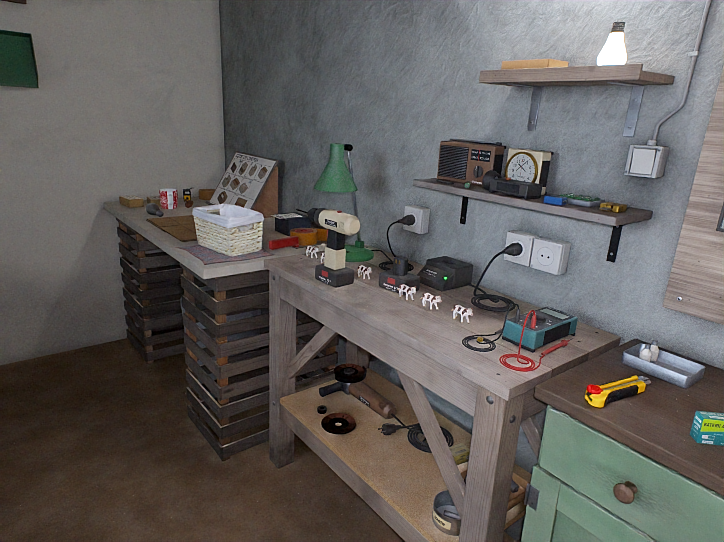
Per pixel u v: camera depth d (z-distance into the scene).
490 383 1.028
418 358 1.215
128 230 2.716
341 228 1.440
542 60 1.224
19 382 2.420
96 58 2.469
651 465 0.875
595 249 1.309
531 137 1.405
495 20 1.443
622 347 1.204
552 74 1.166
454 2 1.544
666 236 1.176
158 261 2.515
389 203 1.903
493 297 1.473
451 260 1.603
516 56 1.407
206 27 2.737
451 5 1.554
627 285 1.260
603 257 1.296
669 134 1.143
